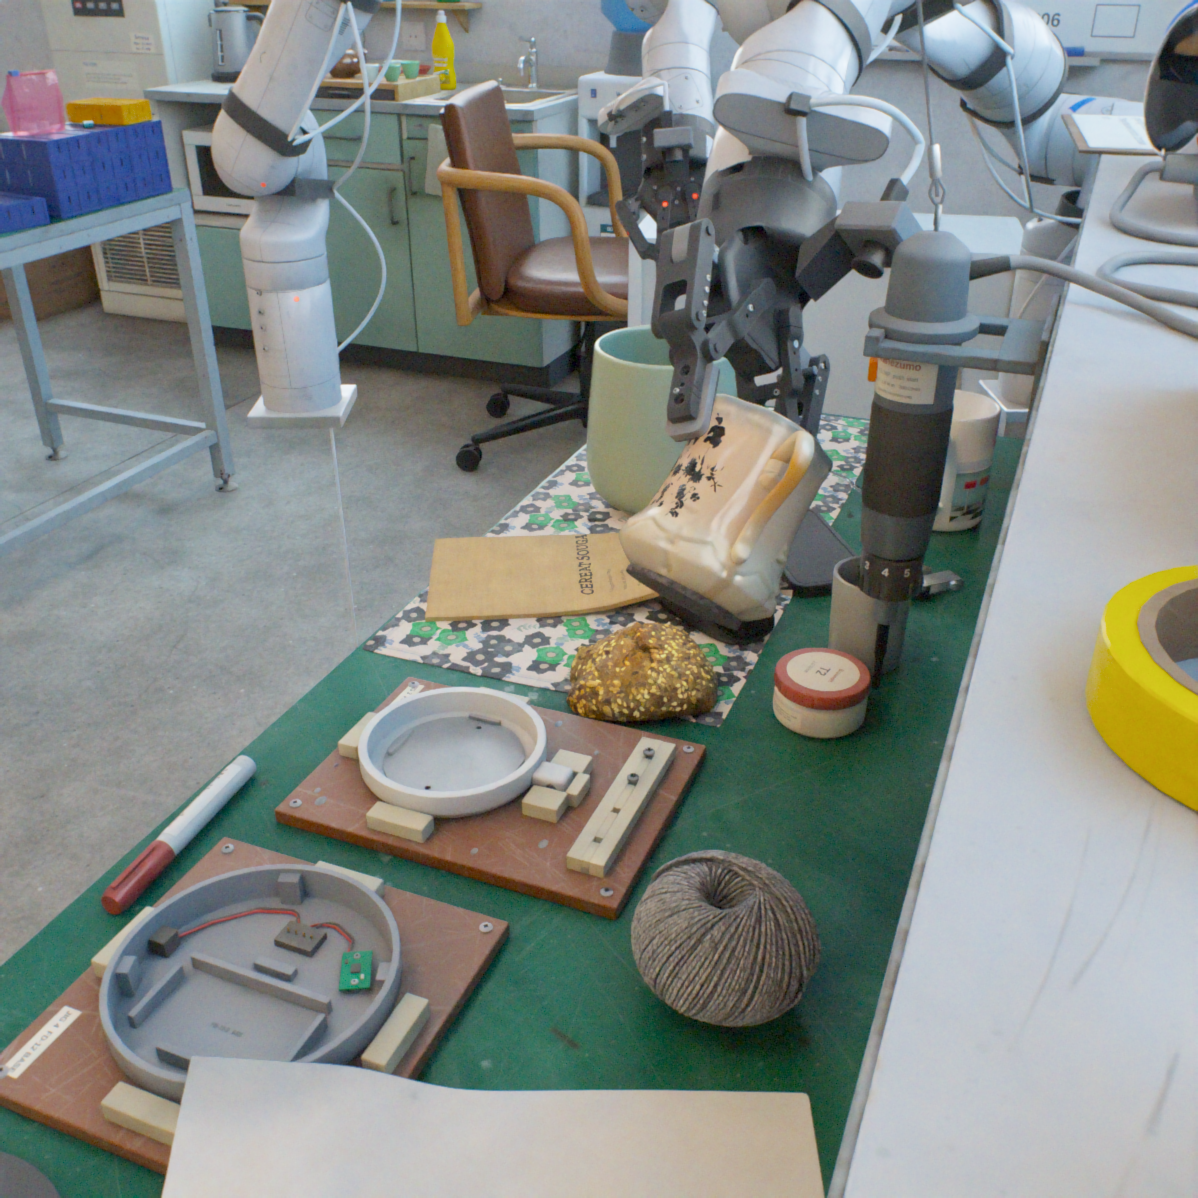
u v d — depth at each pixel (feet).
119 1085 1.848
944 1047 0.569
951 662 3.056
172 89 12.510
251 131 3.964
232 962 2.108
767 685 2.964
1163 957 0.619
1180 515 1.091
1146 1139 0.525
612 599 3.277
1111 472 1.178
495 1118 1.877
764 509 1.776
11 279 10.128
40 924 5.783
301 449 11.138
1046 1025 0.580
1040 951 0.623
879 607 2.037
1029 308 4.432
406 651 3.101
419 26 13.005
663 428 3.537
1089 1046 0.569
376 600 8.603
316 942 2.128
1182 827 0.709
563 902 2.285
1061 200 4.237
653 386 3.490
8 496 10.210
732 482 1.820
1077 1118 0.535
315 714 2.855
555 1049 1.995
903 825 2.496
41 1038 1.974
